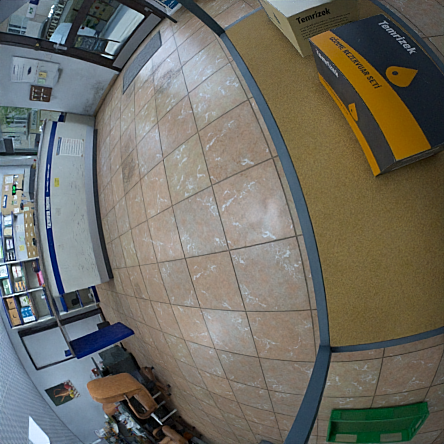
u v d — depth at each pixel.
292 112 0.391
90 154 1.939
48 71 0.916
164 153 1.065
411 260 0.261
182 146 0.964
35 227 1.204
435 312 0.204
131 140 1.339
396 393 0.343
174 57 0.961
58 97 1.402
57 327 2.131
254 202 0.749
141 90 1.238
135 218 1.362
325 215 0.384
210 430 1.398
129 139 1.363
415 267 0.253
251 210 0.762
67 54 0.890
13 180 1.870
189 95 0.900
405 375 0.342
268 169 0.696
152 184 1.168
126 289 1.722
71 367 1.971
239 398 0.950
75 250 1.598
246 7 0.567
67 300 2.521
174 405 1.836
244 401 0.926
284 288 0.707
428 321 0.214
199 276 0.989
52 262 1.323
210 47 0.768
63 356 1.954
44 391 1.188
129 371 2.051
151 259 1.277
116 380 1.411
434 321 0.202
